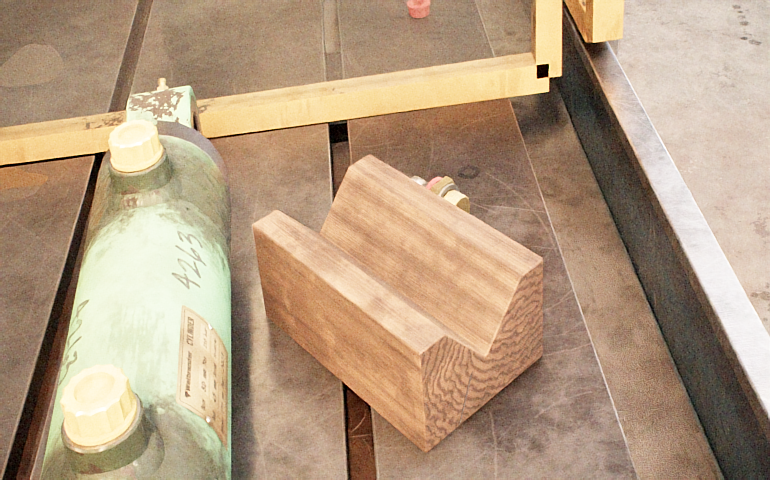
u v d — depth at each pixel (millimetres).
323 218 748
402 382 555
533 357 606
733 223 2200
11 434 608
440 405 557
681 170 2373
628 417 677
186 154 655
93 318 531
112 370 442
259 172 806
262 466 569
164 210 598
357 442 596
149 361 497
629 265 798
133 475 436
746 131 2473
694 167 2377
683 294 676
